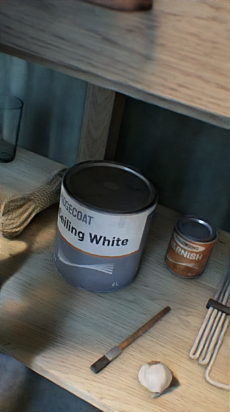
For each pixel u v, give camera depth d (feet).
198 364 2.327
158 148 3.629
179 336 2.463
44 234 3.000
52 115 3.946
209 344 2.452
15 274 2.642
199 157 3.531
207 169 3.500
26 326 2.340
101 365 2.184
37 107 3.996
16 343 2.242
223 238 3.325
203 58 1.111
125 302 2.607
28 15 1.278
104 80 1.339
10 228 2.772
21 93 4.034
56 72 3.715
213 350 2.398
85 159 3.388
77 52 1.263
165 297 2.699
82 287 2.621
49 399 2.764
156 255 3.020
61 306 2.496
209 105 1.161
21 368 2.909
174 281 2.833
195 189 3.649
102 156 3.302
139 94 1.308
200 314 2.631
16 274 2.643
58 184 3.189
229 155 3.417
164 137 3.574
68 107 3.881
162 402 2.108
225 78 1.110
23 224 2.804
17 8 1.283
